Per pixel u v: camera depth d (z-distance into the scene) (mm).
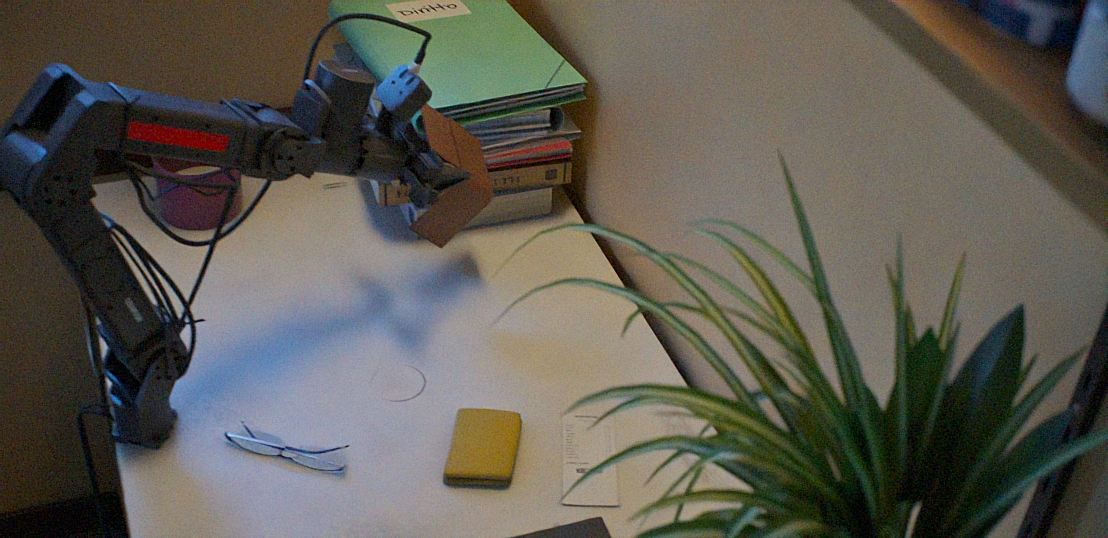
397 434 1467
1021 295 963
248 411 1480
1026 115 539
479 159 1602
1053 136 526
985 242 994
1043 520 967
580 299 1668
